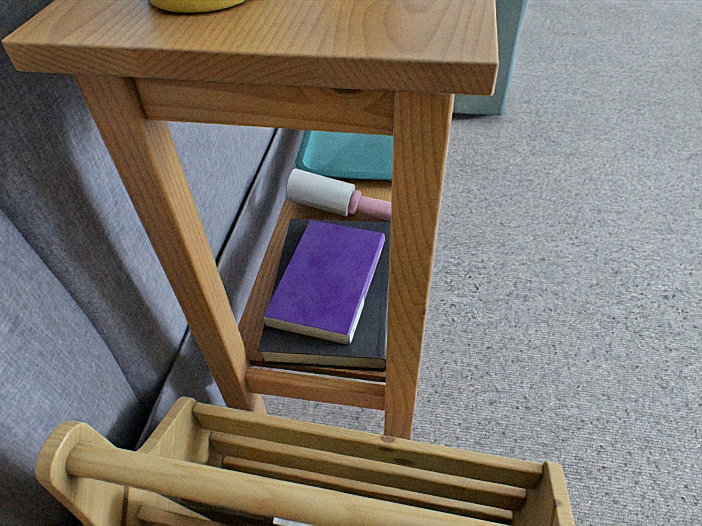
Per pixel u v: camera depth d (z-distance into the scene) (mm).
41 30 314
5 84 351
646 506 714
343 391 629
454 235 1076
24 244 416
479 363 872
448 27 297
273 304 653
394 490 645
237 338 608
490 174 1205
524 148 1266
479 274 1003
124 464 364
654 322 915
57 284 456
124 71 308
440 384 849
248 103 346
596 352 879
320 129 352
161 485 358
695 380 838
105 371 530
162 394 602
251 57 288
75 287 470
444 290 980
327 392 638
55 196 412
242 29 305
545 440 781
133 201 422
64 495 373
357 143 961
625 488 731
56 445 361
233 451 635
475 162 1237
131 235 526
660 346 882
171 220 431
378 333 644
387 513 337
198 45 293
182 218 440
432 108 315
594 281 981
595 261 1015
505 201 1141
